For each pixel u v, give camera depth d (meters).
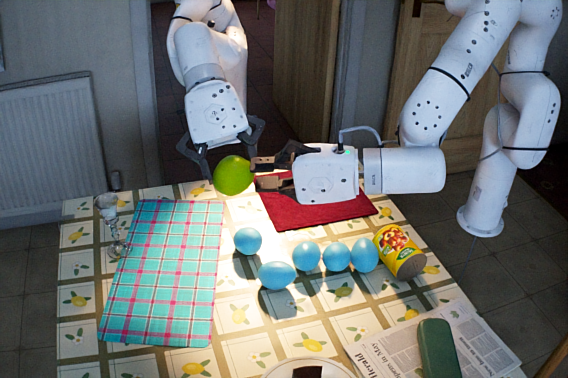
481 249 2.203
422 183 0.753
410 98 0.716
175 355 0.804
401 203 2.489
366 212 1.172
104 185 2.110
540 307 1.883
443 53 0.729
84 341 0.805
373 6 2.170
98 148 2.004
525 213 2.455
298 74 2.814
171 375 0.768
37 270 1.927
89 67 1.896
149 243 1.043
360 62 2.299
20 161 1.899
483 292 1.967
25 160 1.905
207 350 0.820
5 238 2.075
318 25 2.414
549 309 1.871
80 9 1.750
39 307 1.755
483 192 1.074
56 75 1.860
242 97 1.376
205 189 1.226
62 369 0.746
